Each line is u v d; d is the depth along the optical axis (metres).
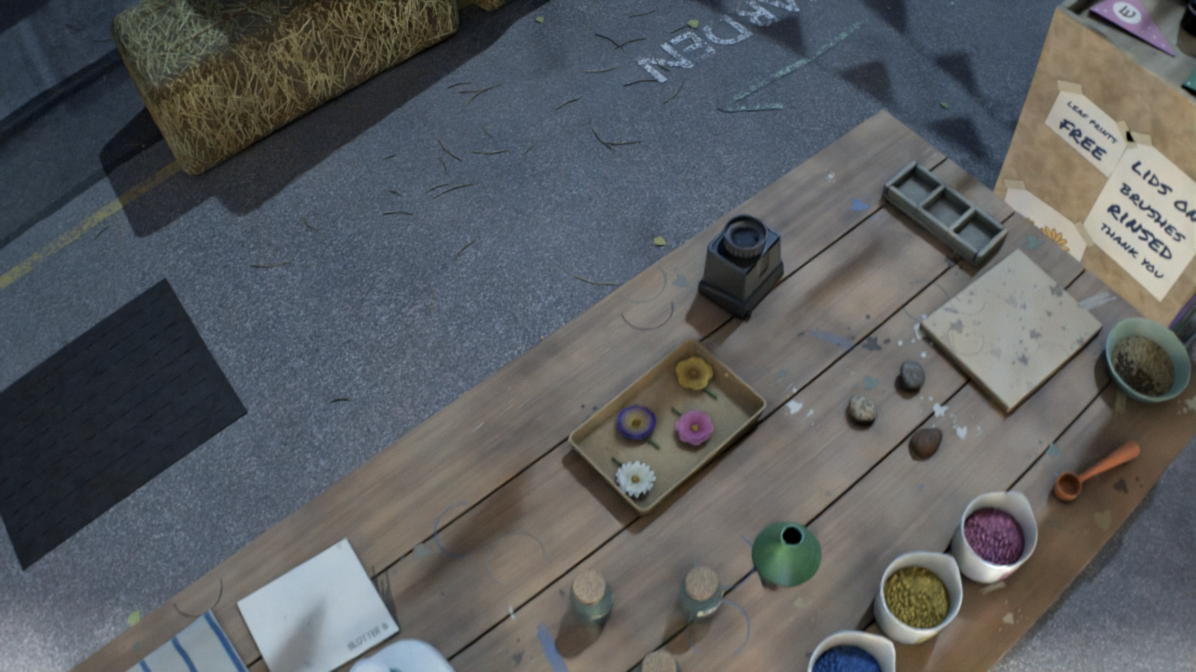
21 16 3.086
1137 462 1.105
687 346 1.205
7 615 1.872
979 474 1.112
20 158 2.655
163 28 2.386
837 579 1.054
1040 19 2.763
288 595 1.064
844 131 2.515
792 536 1.086
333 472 2.046
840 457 1.135
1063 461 1.113
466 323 2.238
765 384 1.193
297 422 2.116
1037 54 2.673
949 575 0.998
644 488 1.110
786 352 1.216
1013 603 1.023
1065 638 1.766
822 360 1.207
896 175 1.334
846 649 0.974
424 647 0.859
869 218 1.327
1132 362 1.167
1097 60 1.446
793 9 2.795
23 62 2.925
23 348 2.264
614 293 1.276
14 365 2.236
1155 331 1.180
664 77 2.649
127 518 1.999
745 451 1.145
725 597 1.051
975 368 1.174
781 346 1.221
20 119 2.757
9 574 1.926
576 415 1.182
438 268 2.327
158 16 2.419
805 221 1.327
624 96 2.616
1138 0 1.498
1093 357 1.189
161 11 2.432
